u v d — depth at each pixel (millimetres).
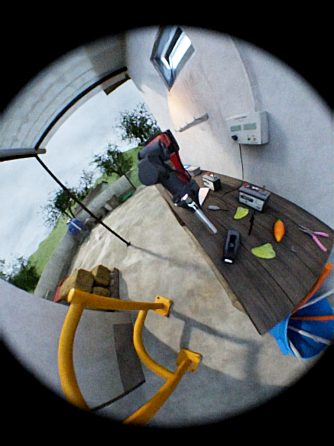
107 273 1534
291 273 165
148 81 392
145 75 328
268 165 316
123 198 5330
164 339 708
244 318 555
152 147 217
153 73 280
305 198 200
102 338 518
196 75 183
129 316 1008
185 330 716
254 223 351
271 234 281
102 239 3199
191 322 755
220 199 550
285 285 160
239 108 223
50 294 1377
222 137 461
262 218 340
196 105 391
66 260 3554
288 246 215
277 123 141
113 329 690
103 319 692
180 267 1265
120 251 2154
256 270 247
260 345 305
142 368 478
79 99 381
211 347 499
